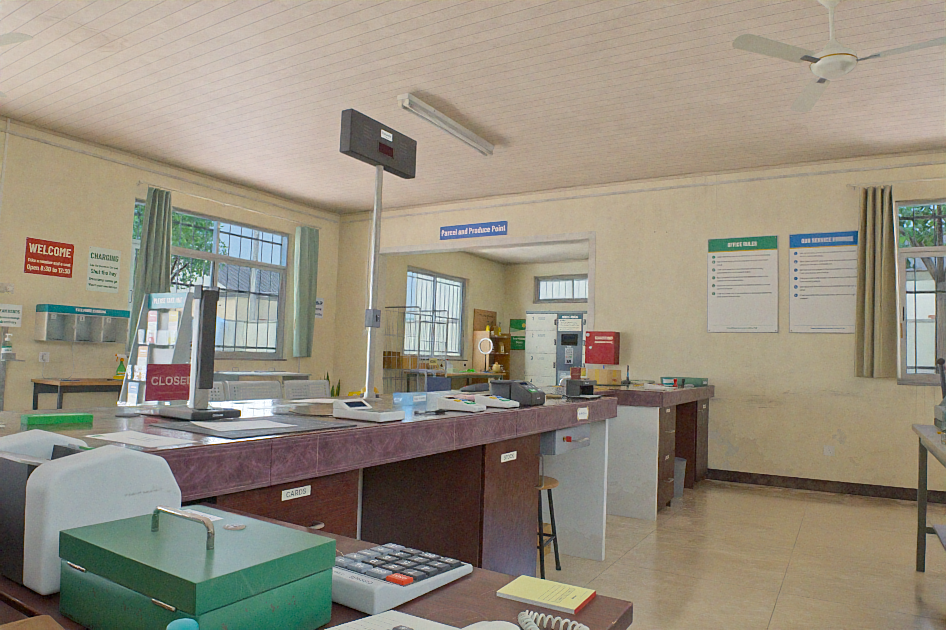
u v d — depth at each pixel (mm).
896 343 4884
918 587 2924
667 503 4619
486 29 3479
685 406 5353
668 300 6043
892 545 3643
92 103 4653
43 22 3444
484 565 2247
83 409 1785
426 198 7354
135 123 5077
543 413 2578
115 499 780
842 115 4433
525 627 680
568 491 3421
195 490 1213
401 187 6900
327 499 1579
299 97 4501
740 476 5593
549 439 2797
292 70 4060
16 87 4350
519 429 2395
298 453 1445
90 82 4271
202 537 686
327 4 3260
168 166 6192
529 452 2558
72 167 5396
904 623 2500
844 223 5303
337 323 8208
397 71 4043
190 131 5255
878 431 5069
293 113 4812
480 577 861
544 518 3481
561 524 3428
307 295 7582
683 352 5937
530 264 11972
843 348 5247
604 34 3483
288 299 7568
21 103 4651
